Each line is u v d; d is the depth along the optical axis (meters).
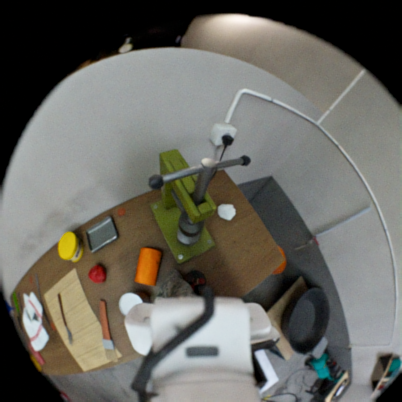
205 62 0.129
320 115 0.453
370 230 0.538
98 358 0.216
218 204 0.557
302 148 0.727
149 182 0.150
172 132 0.314
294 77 0.378
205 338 0.071
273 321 0.980
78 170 0.204
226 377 0.059
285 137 0.599
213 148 0.474
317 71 0.218
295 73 0.343
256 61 0.420
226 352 0.070
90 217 0.373
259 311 0.183
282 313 1.027
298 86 0.420
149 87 0.145
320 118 0.477
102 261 0.353
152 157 0.359
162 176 0.157
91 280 0.317
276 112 0.387
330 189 0.707
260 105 0.332
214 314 0.071
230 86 0.227
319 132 0.558
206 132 0.379
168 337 0.067
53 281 0.237
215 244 0.496
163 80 0.144
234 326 0.076
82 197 0.281
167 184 0.345
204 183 0.211
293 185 0.947
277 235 1.333
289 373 1.054
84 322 0.252
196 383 0.051
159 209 0.457
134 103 0.165
